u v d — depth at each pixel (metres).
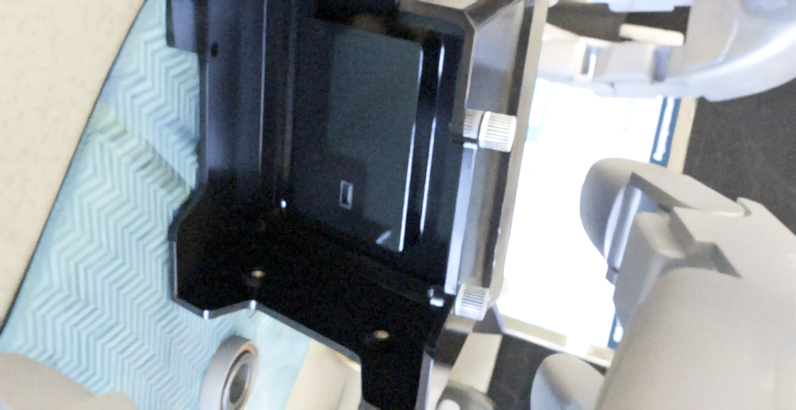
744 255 0.133
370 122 0.223
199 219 0.233
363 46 0.218
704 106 0.797
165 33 0.203
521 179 0.603
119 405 0.115
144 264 0.219
